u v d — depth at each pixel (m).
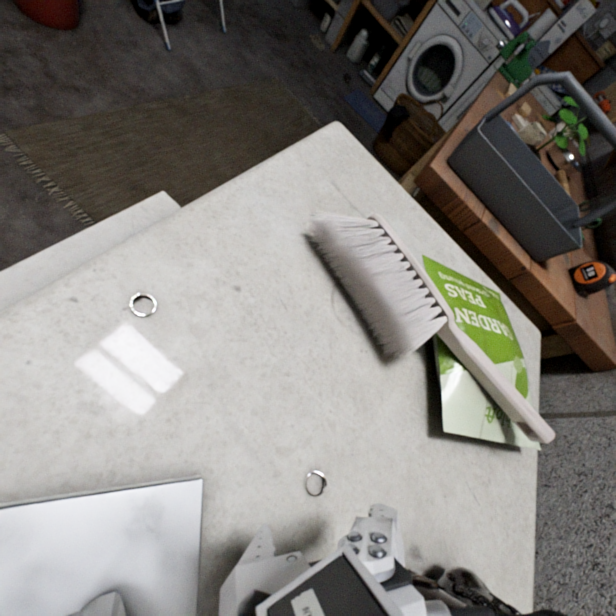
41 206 1.016
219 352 0.258
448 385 0.332
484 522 0.326
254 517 0.222
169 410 0.223
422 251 0.478
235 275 0.295
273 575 0.102
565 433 0.612
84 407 0.200
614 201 0.556
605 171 1.189
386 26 2.342
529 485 0.385
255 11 2.248
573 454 0.574
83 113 1.228
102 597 0.140
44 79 1.203
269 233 0.337
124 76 1.406
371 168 0.502
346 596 0.067
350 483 0.269
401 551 0.140
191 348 0.248
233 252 0.304
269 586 0.097
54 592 0.152
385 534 0.115
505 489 0.361
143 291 0.247
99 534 0.168
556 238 0.562
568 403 0.651
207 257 0.288
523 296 0.679
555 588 0.464
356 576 0.072
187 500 0.194
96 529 0.168
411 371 0.361
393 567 0.100
